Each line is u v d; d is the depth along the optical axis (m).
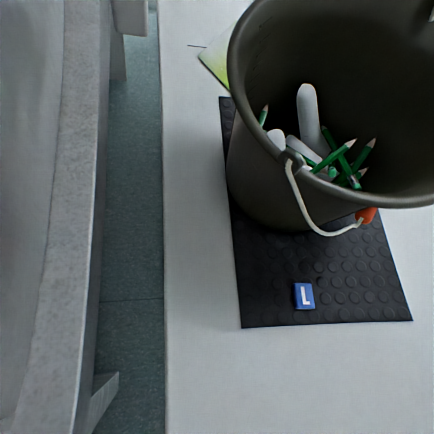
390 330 0.532
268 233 0.549
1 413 0.544
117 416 1.098
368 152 0.528
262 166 0.395
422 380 0.513
